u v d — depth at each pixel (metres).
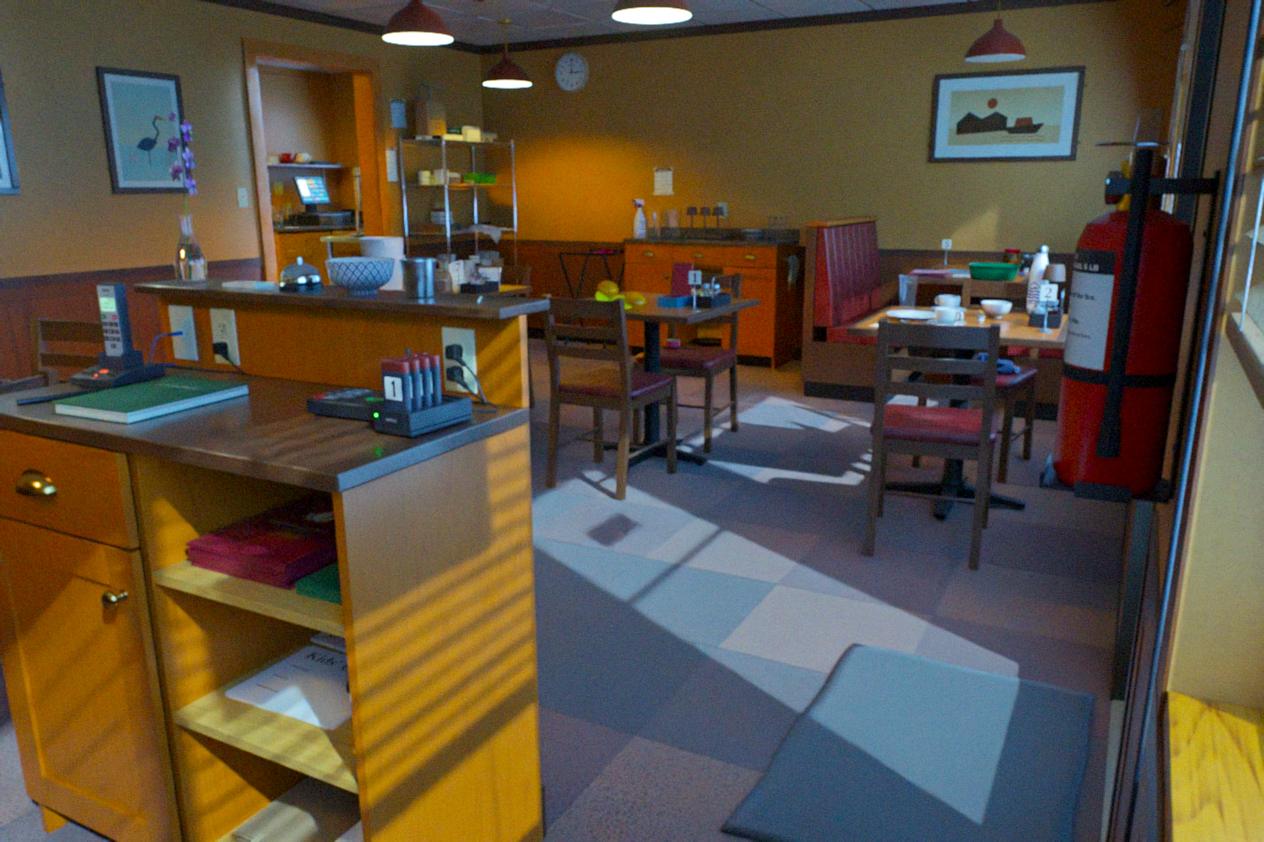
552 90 7.573
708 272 7.276
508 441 1.630
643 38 7.108
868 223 6.421
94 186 5.091
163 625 1.585
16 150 4.722
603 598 3.007
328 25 6.371
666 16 4.088
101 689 1.678
